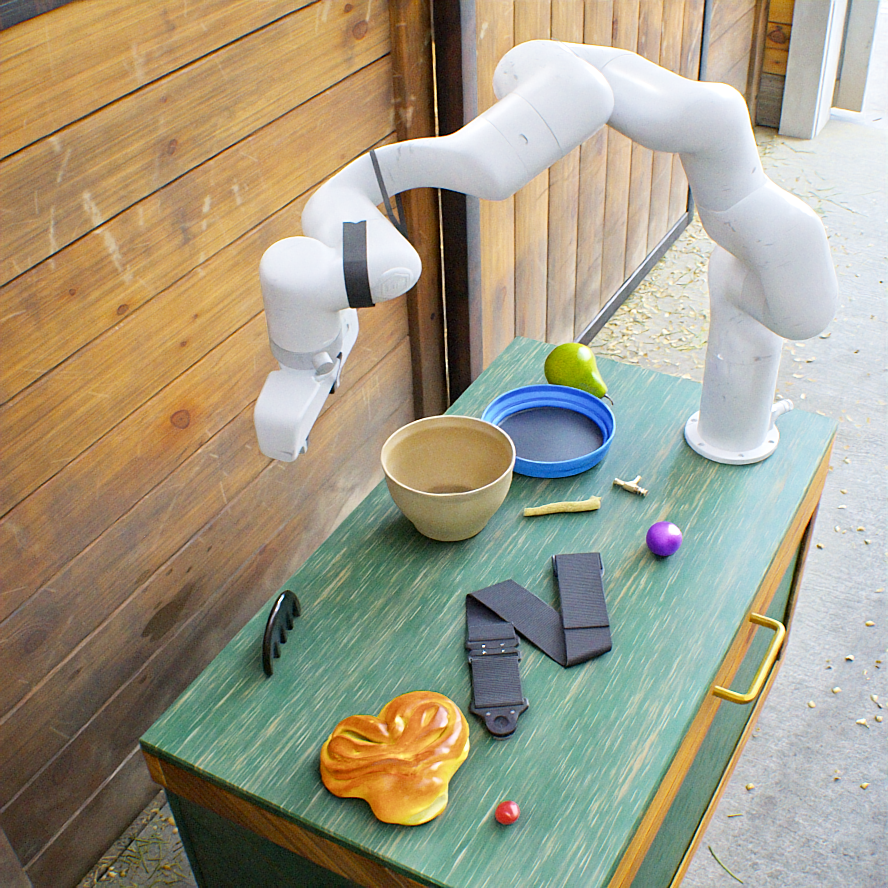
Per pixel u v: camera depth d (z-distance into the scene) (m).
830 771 1.806
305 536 1.996
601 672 1.285
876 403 2.572
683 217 3.115
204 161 1.482
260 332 1.701
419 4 1.776
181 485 1.640
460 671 1.294
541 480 1.551
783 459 1.569
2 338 1.265
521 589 1.371
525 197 2.182
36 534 1.403
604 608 1.338
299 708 1.259
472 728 1.230
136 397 1.497
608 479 1.548
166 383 1.544
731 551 1.431
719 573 1.401
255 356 1.708
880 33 4.552
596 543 1.451
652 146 1.221
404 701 1.200
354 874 1.162
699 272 3.053
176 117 1.406
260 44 1.504
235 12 1.442
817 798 1.767
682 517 1.484
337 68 1.673
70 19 1.212
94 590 1.534
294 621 1.362
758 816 1.747
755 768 1.818
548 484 1.544
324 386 1.280
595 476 1.554
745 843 1.710
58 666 1.513
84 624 1.535
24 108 1.195
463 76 1.821
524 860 1.101
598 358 1.775
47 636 1.475
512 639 1.313
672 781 1.248
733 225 1.309
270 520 1.878
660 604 1.364
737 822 1.740
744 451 1.568
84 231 1.328
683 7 2.656
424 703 1.200
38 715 1.500
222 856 1.327
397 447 1.479
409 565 1.431
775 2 3.540
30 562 1.407
